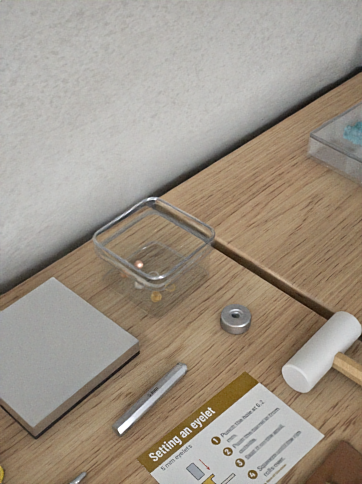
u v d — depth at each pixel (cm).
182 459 44.1
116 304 54.5
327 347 48.2
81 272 57.2
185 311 53.9
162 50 58.6
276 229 61.4
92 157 58.5
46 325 50.7
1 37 46.1
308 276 56.9
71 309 51.9
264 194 65.3
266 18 67.6
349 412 46.9
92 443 45.0
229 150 74.3
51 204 57.6
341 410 47.0
